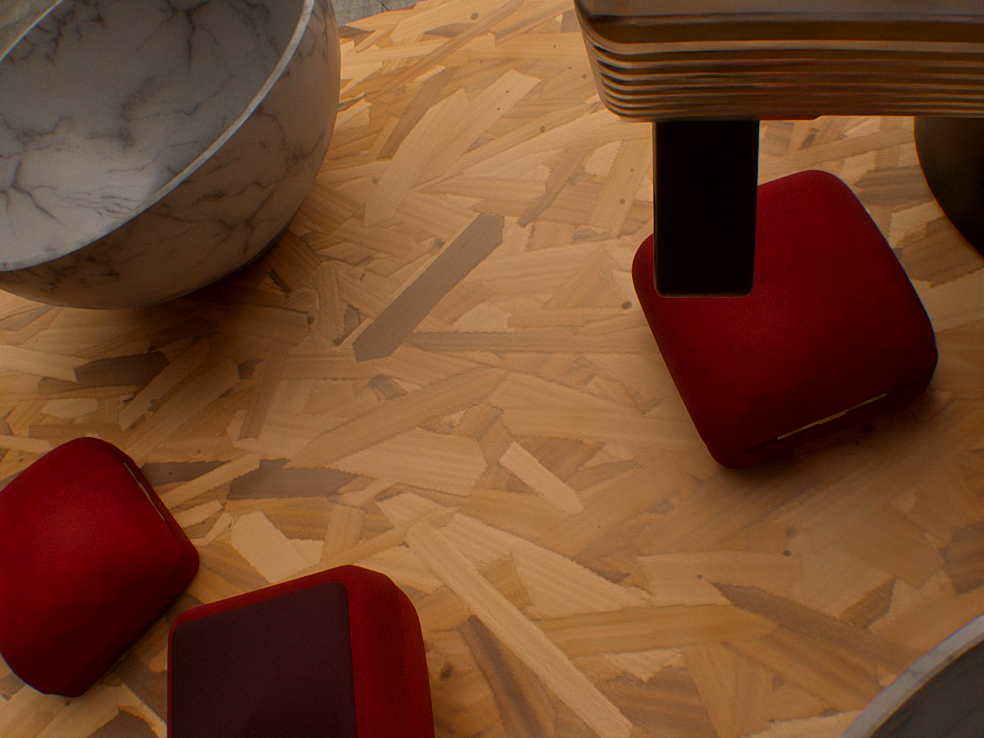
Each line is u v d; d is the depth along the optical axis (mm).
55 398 265
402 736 149
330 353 234
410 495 205
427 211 247
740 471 181
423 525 200
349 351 232
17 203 258
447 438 209
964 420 169
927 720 108
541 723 170
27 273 195
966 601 153
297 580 165
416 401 217
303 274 252
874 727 93
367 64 290
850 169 206
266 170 203
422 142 262
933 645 151
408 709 154
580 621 177
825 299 160
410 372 222
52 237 260
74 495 203
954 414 170
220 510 222
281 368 237
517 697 174
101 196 277
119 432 248
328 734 147
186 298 265
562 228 228
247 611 167
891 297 158
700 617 169
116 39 275
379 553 201
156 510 212
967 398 171
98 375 262
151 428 244
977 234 180
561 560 185
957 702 109
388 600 161
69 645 192
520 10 277
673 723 161
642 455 190
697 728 159
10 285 204
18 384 275
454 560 193
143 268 202
